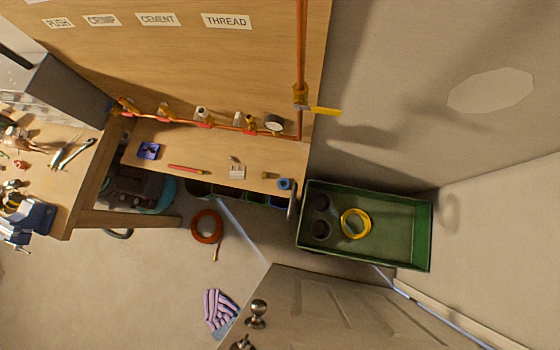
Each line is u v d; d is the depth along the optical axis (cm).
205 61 48.7
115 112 75.3
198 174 84.8
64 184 76.1
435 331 72.0
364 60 41.2
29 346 138.0
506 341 54.2
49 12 38.8
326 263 144.8
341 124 68.8
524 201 61.2
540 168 57.2
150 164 87.7
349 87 50.2
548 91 34.9
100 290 148.8
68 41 48.4
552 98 36.1
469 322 70.6
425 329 73.9
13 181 74.1
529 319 50.6
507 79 35.7
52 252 159.6
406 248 121.6
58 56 55.9
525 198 61.0
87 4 36.2
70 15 39.4
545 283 48.9
